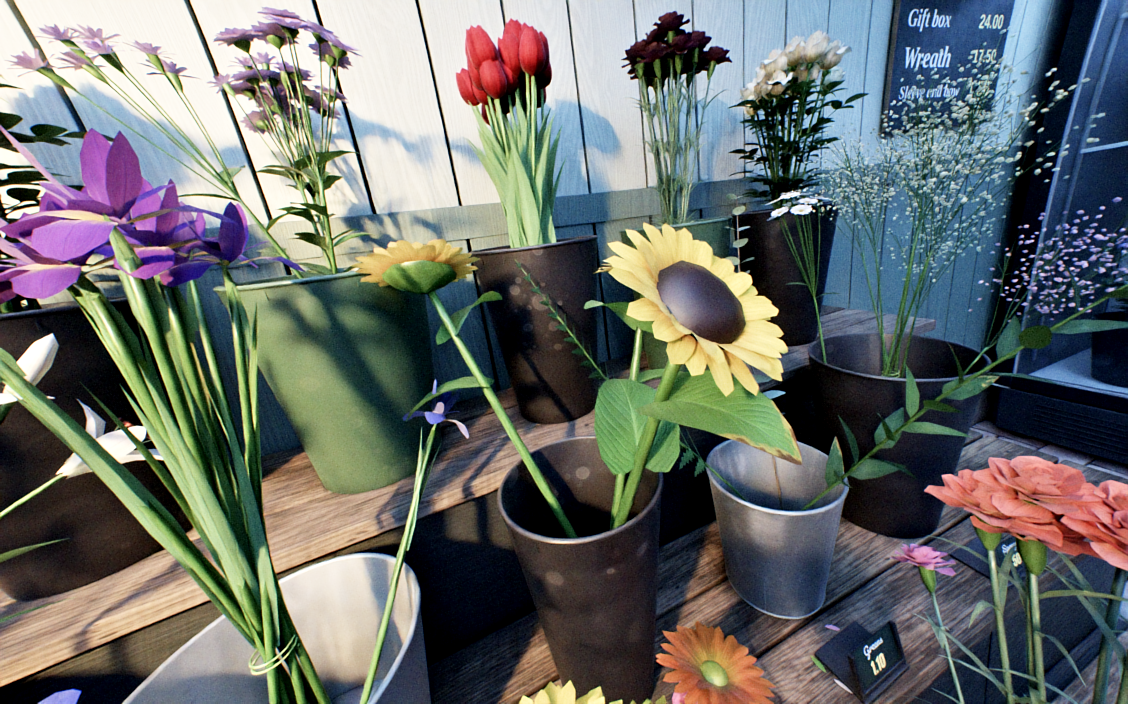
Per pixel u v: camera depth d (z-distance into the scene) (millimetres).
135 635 424
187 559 303
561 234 815
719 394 270
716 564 630
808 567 500
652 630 433
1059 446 1550
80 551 435
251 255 620
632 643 403
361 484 524
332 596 454
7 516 404
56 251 176
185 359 264
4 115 428
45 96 522
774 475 629
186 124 568
